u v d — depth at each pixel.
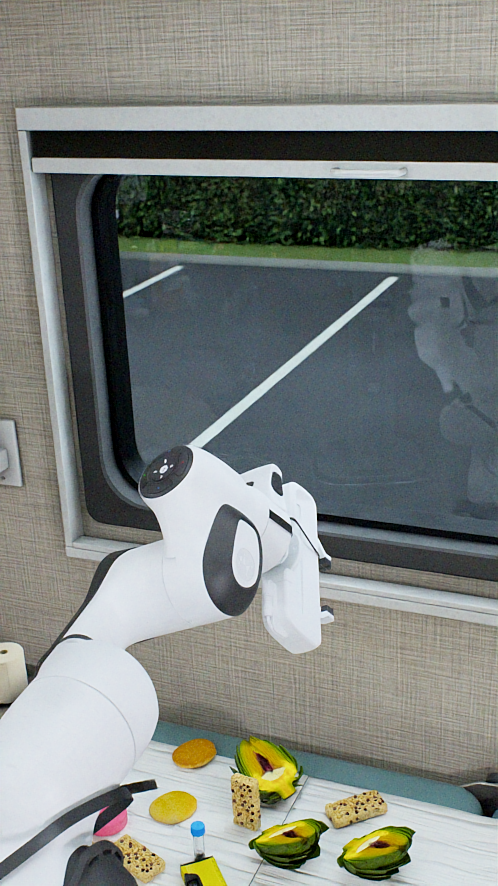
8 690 1.692
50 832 0.805
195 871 1.499
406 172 1.402
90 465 1.801
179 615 1.104
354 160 1.431
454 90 1.385
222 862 1.540
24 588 1.967
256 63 1.468
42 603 1.964
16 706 0.871
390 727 1.774
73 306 1.703
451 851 1.543
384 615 1.702
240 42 1.466
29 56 1.589
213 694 1.889
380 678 1.747
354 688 1.773
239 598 1.092
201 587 1.076
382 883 1.492
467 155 1.380
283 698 1.835
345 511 1.719
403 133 1.392
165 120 1.498
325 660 1.775
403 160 1.405
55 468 1.843
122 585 1.124
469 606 1.592
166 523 1.104
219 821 1.618
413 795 1.659
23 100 1.619
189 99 1.521
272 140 1.460
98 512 1.830
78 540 1.837
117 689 0.893
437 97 1.396
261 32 1.450
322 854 1.547
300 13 1.423
